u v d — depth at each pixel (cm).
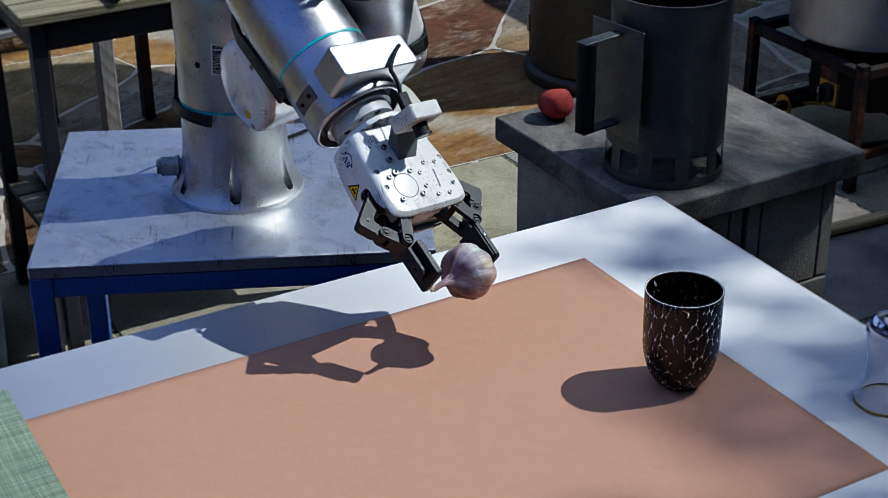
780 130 277.5
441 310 164.9
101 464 141.1
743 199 259.3
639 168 256.2
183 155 194.2
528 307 165.3
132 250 183.3
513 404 149.1
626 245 177.6
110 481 138.8
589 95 245.3
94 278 181.3
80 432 145.5
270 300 167.1
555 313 164.1
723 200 257.1
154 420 147.2
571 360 155.9
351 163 153.6
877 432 144.7
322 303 166.4
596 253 175.9
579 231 180.7
